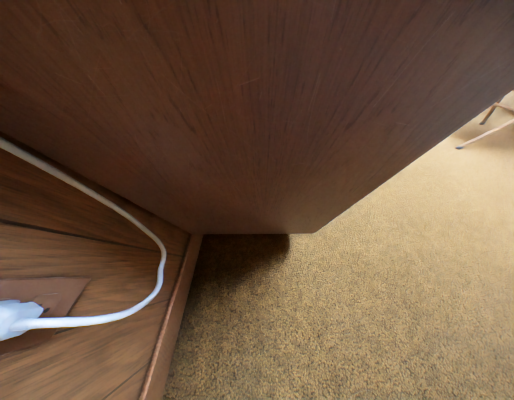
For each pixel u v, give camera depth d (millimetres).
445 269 464
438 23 66
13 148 107
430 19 65
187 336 377
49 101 97
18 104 98
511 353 343
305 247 522
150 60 78
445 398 304
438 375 324
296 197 222
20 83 87
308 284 447
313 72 83
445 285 435
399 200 651
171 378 332
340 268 474
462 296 417
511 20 66
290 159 147
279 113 104
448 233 543
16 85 88
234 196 219
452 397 305
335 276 459
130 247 259
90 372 194
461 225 563
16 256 138
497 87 90
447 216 591
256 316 400
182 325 392
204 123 111
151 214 311
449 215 594
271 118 108
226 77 85
